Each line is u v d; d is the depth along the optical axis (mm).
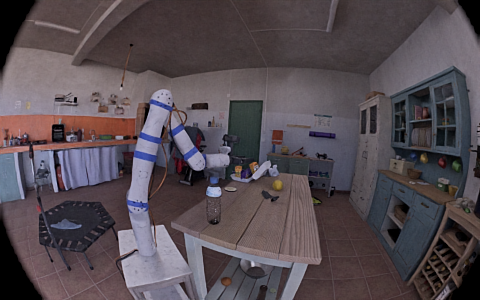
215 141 4240
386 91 2189
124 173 3484
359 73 2989
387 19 1033
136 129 3730
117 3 896
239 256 567
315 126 3455
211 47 2781
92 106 2643
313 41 2228
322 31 1878
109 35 1655
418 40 887
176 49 2759
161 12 1518
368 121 2264
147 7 1324
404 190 1134
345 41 1957
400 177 1342
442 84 578
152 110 521
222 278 821
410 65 1274
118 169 3089
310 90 3437
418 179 1166
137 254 509
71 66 1741
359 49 2040
